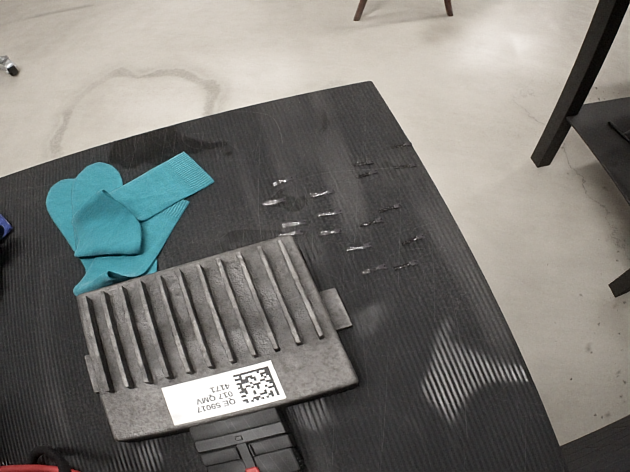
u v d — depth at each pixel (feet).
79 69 6.388
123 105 5.893
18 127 5.918
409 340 1.322
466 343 1.304
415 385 1.259
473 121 5.380
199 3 6.952
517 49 5.995
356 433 1.205
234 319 1.284
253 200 1.575
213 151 1.685
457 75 5.764
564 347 4.061
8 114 6.084
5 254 1.543
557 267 4.451
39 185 1.679
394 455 1.167
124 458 1.193
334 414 1.236
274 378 1.199
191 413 1.163
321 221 1.522
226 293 1.322
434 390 1.247
